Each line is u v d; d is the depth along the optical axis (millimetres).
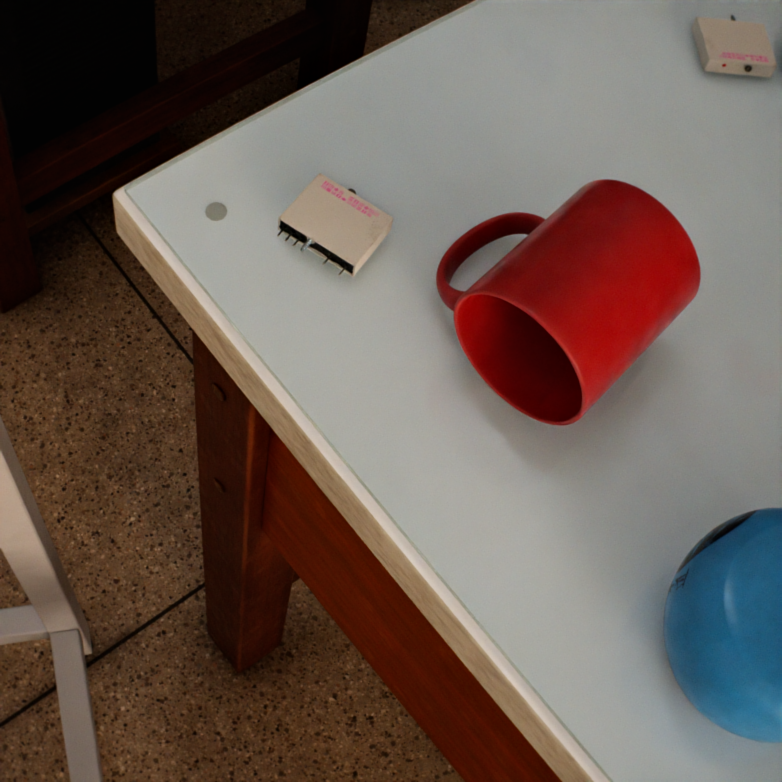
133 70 1326
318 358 601
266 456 730
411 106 678
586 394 538
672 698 546
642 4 742
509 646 548
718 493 596
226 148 649
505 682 545
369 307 617
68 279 1453
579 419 604
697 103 710
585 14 730
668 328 635
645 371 622
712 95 715
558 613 558
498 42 709
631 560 575
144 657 1266
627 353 551
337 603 793
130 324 1437
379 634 750
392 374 602
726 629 494
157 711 1242
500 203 656
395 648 738
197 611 1296
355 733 1259
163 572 1310
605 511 584
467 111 682
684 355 629
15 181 1230
